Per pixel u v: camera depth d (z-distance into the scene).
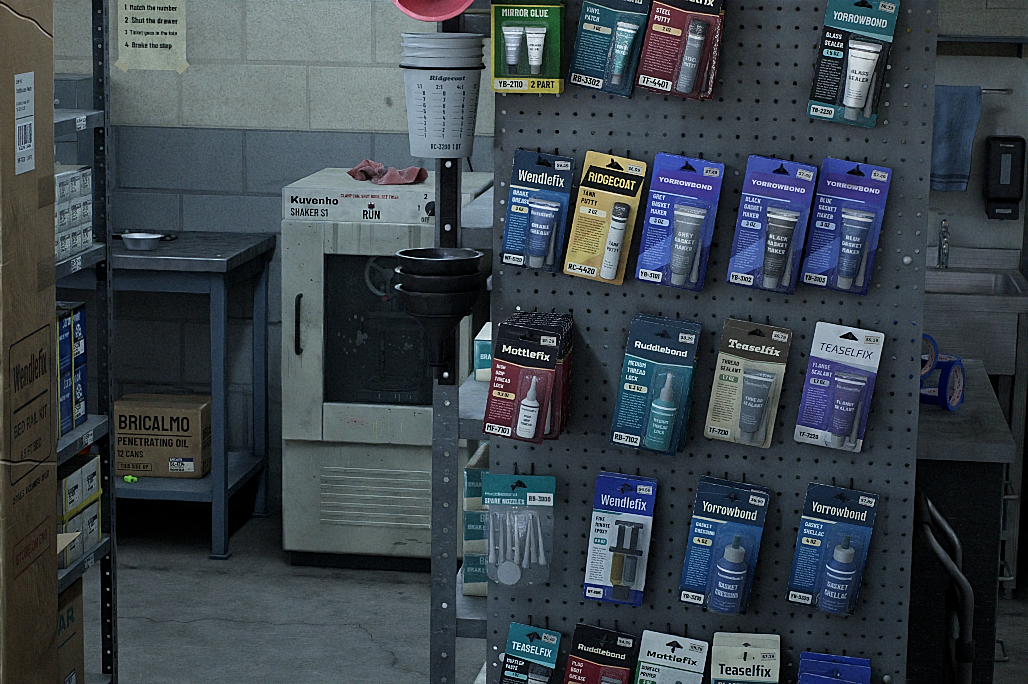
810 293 3.157
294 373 6.421
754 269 3.114
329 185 6.414
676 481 3.228
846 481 3.195
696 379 3.199
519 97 3.164
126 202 7.069
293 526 6.523
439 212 3.213
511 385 3.064
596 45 3.115
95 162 5.066
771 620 3.244
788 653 3.249
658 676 3.245
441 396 3.259
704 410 3.205
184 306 7.102
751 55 3.112
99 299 5.119
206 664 5.664
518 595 3.288
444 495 3.284
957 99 6.586
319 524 6.511
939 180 6.633
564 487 3.251
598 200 3.125
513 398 3.068
